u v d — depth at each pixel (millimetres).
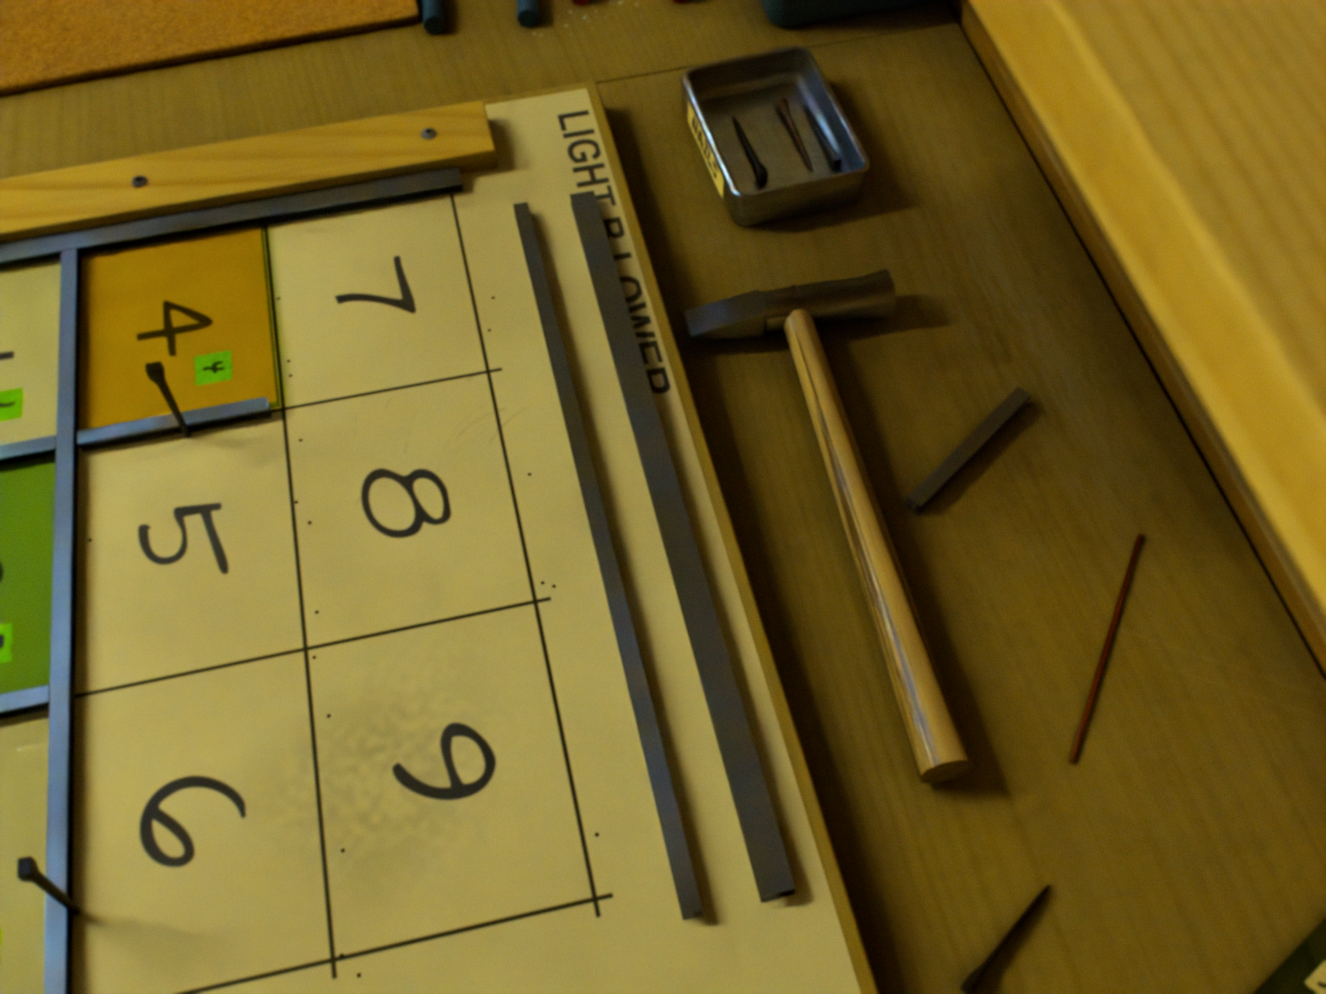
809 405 585
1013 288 635
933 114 704
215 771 491
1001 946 463
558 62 735
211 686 510
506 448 569
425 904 462
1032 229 656
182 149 659
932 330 622
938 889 478
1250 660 525
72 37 748
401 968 450
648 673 508
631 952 451
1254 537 554
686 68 731
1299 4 211
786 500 572
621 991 444
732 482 578
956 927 471
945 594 545
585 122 680
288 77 733
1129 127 198
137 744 498
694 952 450
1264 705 514
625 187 654
